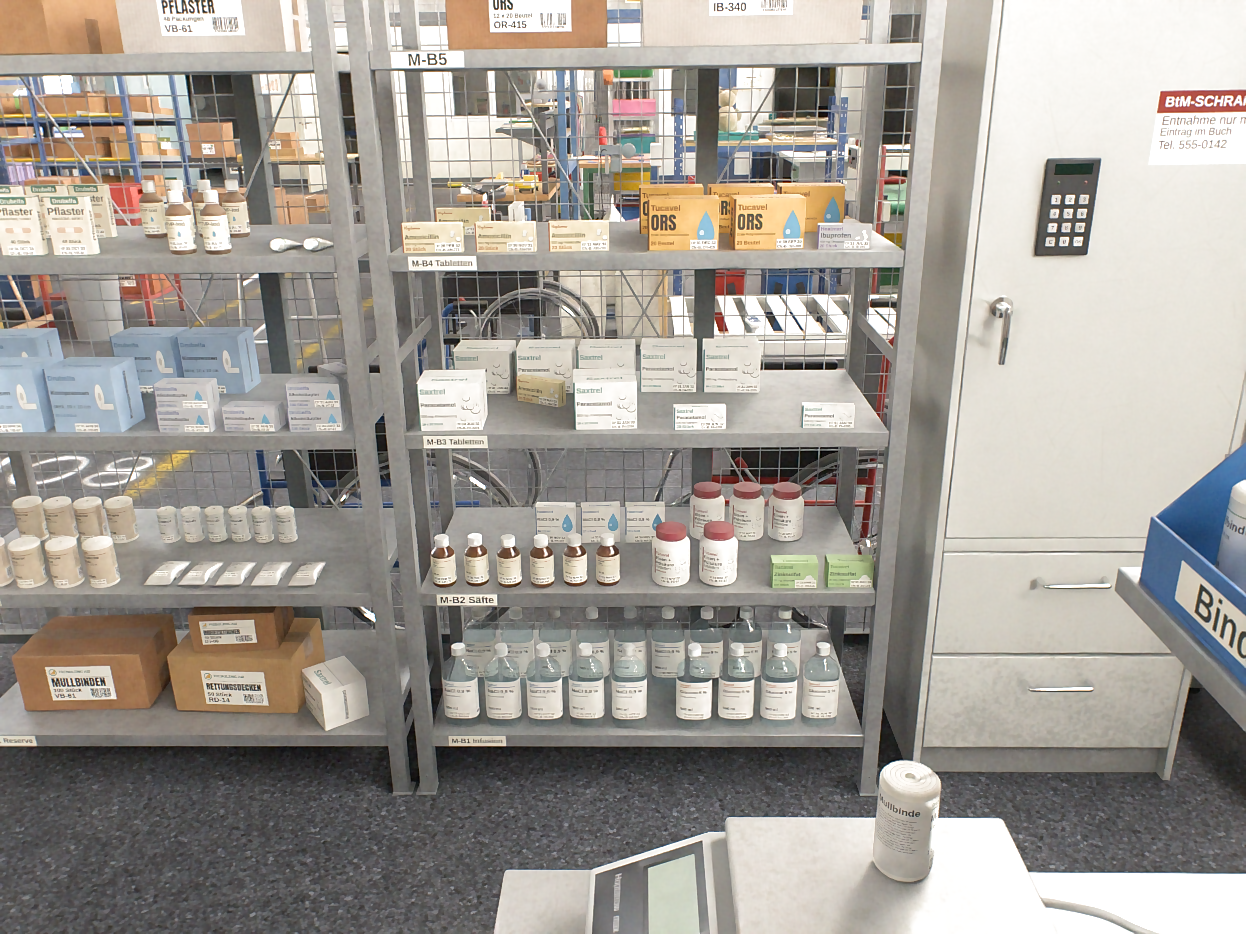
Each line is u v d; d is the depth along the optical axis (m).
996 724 2.354
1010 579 2.224
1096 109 1.885
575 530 2.444
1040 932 0.716
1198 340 2.032
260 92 2.359
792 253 1.936
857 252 1.932
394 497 2.125
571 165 7.276
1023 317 2.023
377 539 2.160
